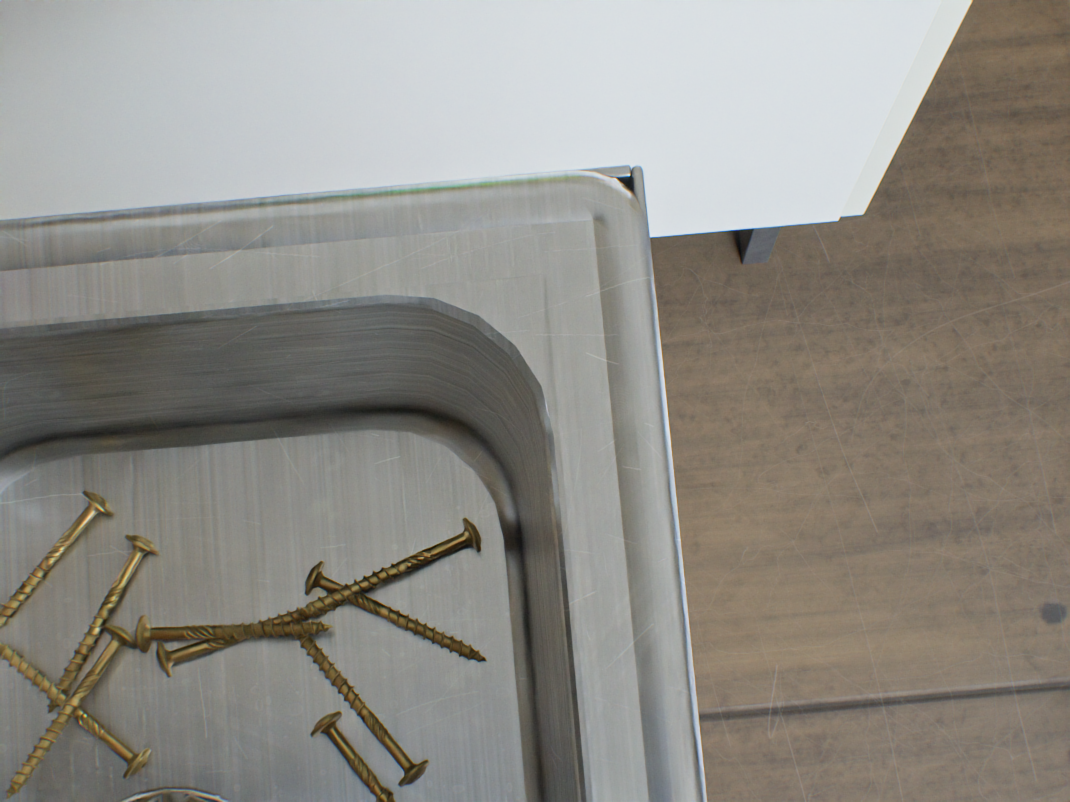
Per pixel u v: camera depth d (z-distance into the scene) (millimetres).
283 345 691
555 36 1044
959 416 1514
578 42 1055
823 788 1464
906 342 1525
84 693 744
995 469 1506
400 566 754
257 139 1161
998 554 1494
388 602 763
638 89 1134
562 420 651
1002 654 1481
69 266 663
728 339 1528
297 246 663
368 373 729
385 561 766
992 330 1526
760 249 1499
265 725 755
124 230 663
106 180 1209
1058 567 1492
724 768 1468
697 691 1478
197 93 1080
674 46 1073
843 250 1539
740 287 1535
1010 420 1513
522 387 668
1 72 1026
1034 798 1461
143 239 663
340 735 745
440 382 732
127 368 701
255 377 722
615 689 635
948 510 1501
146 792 750
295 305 661
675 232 1433
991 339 1525
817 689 1478
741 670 1481
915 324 1528
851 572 1493
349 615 762
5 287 662
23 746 755
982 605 1487
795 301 1533
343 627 762
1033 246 1538
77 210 1262
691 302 1533
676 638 636
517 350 656
